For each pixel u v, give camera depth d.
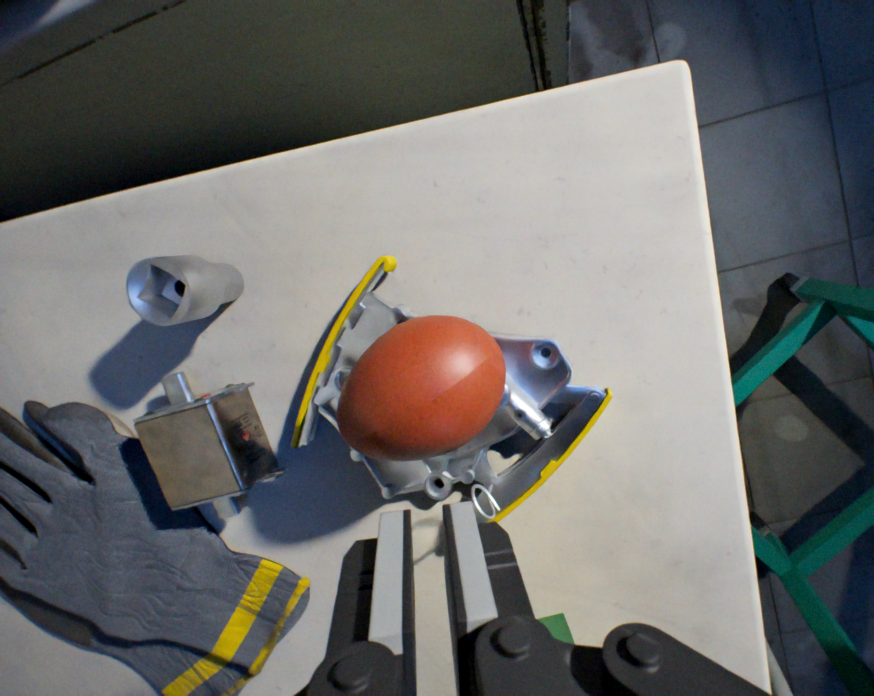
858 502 0.937
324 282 0.249
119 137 0.380
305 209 0.243
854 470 1.115
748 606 0.265
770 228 1.030
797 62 0.968
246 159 0.519
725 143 1.006
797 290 0.954
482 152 0.231
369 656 0.072
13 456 0.263
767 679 0.274
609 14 0.977
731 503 0.255
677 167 0.226
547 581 0.272
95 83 0.299
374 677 0.068
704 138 1.007
